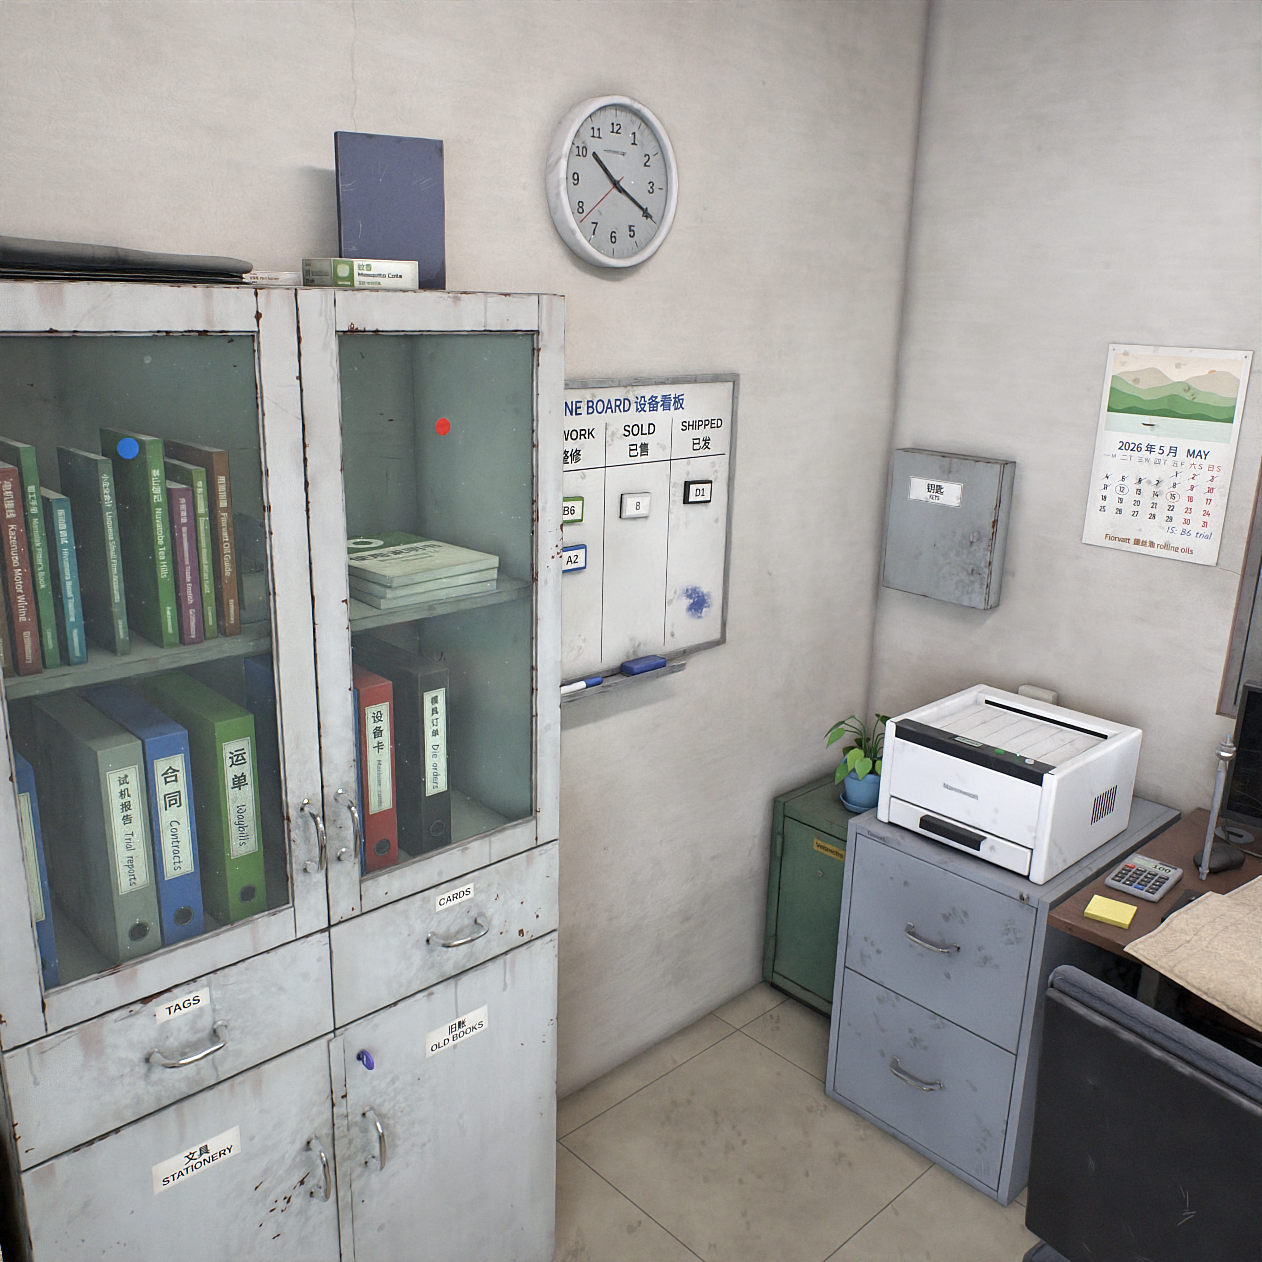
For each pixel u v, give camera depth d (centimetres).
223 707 144.5
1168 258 242.8
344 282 156.9
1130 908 211.4
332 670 153.3
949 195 276.4
